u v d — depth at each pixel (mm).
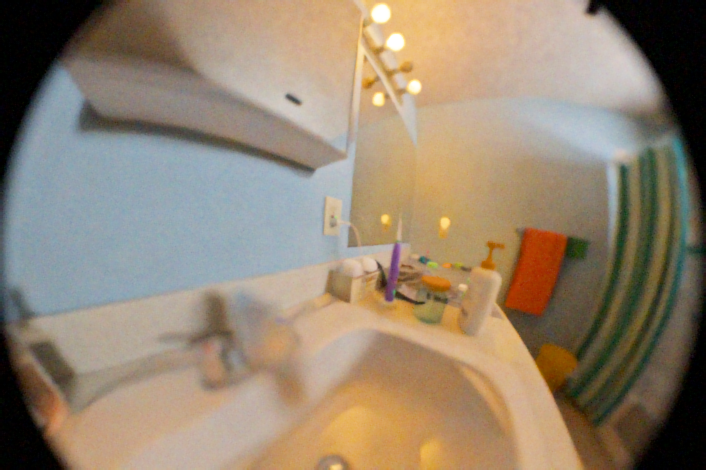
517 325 729
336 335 233
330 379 222
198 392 82
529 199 619
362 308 332
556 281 527
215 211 177
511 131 573
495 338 213
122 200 62
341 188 412
